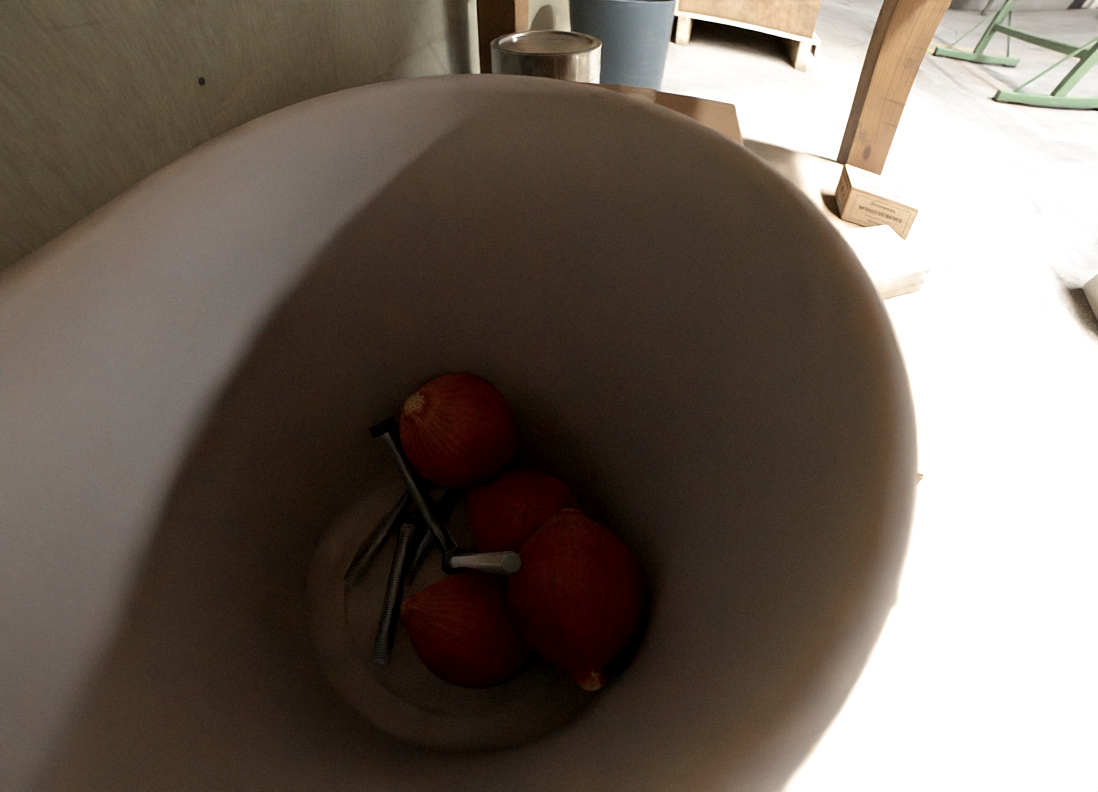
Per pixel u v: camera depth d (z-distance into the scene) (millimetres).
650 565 288
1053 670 411
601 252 246
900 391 101
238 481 265
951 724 264
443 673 257
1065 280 867
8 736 82
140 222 176
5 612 101
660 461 270
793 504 123
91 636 116
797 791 247
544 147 227
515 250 273
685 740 71
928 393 453
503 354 329
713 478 207
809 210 146
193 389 227
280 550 303
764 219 161
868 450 95
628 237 230
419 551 345
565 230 251
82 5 261
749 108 1305
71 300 151
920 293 554
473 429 294
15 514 117
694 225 196
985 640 296
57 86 258
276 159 216
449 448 291
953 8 3803
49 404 140
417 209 261
